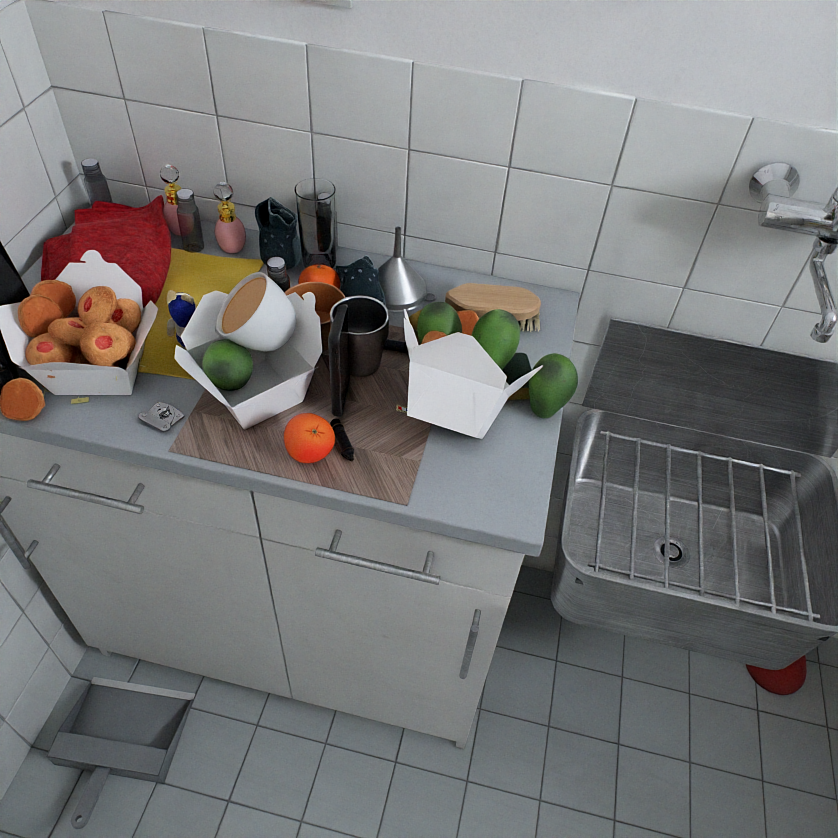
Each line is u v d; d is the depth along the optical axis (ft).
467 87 3.360
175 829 4.745
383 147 3.673
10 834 4.677
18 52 3.569
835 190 3.064
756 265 3.681
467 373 2.913
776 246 3.584
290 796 4.913
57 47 3.679
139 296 3.360
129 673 5.383
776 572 4.652
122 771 4.828
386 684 4.471
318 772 5.021
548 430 3.333
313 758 5.078
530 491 3.103
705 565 4.654
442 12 3.173
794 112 3.145
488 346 3.258
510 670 5.574
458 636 3.788
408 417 3.326
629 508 4.907
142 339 3.139
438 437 3.266
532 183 3.633
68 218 4.207
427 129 3.551
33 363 3.087
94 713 5.179
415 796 4.960
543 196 3.670
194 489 3.320
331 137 3.700
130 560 4.015
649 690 5.538
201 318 3.240
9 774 4.815
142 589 4.263
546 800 4.994
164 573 4.037
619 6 3.003
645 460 4.813
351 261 4.054
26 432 3.195
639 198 3.563
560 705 5.422
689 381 4.273
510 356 3.308
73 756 4.835
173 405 3.294
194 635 4.598
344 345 3.116
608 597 4.006
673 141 3.327
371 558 3.411
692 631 4.084
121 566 4.098
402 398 3.400
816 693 5.602
